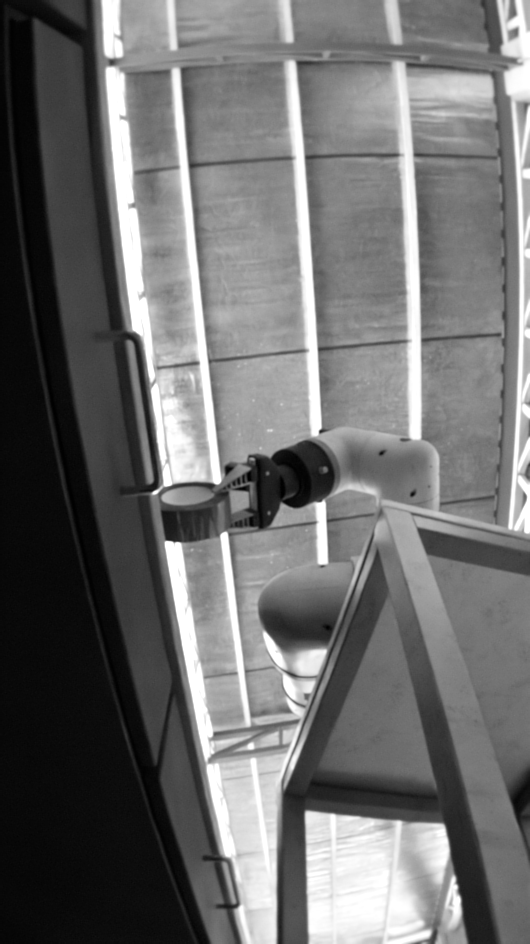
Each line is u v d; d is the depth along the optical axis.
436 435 4.983
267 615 0.885
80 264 0.508
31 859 0.718
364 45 3.402
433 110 3.988
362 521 5.188
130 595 0.614
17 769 0.643
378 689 0.731
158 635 0.719
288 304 4.432
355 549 5.281
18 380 0.469
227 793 6.227
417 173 4.168
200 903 0.782
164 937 0.794
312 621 0.866
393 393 4.798
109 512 0.565
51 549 0.528
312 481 1.072
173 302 4.316
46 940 0.825
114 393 0.603
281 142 3.976
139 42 3.553
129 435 0.652
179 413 4.632
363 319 4.545
